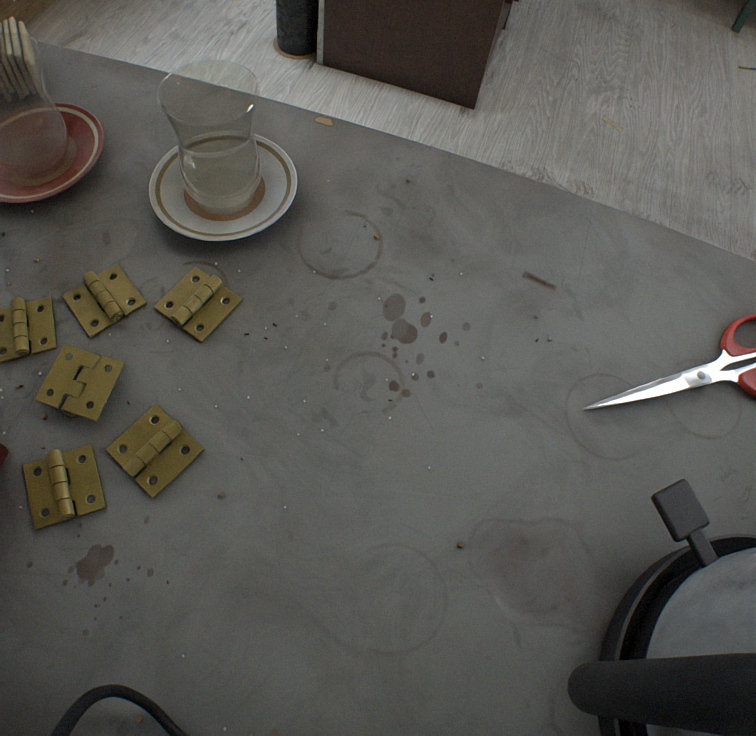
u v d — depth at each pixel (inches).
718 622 10.14
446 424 15.08
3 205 16.93
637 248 18.17
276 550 13.39
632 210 66.55
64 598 12.47
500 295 16.92
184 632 12.43
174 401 14.74
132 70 19.87
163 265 16.43
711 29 86.19
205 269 16.49
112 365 14.59
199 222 16.83
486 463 14.72
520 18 81.33
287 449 14.46
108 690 10.07
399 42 66.63
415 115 70.05
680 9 87.74
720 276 18.02
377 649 12.63
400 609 13.05
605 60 78.87
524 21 81.08
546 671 12.66
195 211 17.12
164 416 14.45
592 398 15.74
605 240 18.18
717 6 89.81
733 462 15.25
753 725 5.79
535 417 15.37
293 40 71.09
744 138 74.79
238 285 16.35
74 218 16.90
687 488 13.12
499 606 13.23
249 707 11.88
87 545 13.03
